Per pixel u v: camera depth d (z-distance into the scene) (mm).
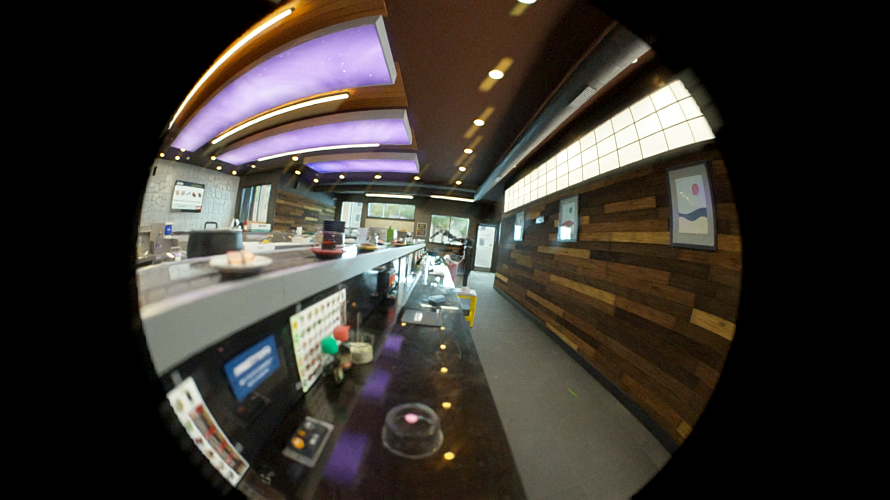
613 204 1612
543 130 2043
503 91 1841
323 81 1352
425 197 9223
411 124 2948
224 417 134
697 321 537
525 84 1609
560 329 2456
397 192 7038
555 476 592
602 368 1493
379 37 882
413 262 3202
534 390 1506
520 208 4390
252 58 645
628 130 1125
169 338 69
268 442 211
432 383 585
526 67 1325
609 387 1286
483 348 2334
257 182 4820
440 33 1036
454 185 6715
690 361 497
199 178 2818
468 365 708
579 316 2098
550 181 2901
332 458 248
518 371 1835
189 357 107
